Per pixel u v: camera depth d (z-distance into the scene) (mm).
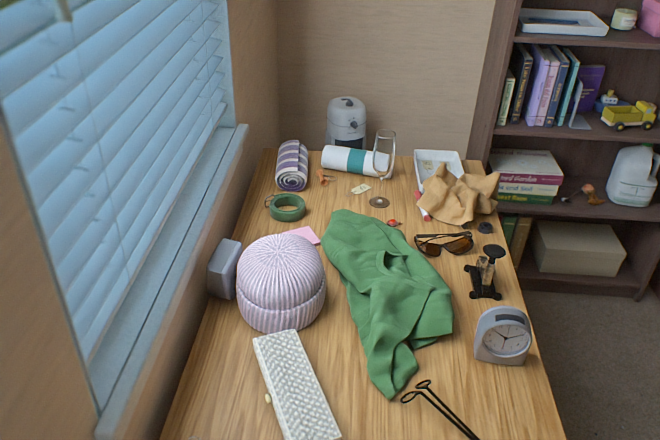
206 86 1369
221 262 1183
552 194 2196
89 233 802
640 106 2031
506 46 1838
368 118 2362
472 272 1340
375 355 1091
